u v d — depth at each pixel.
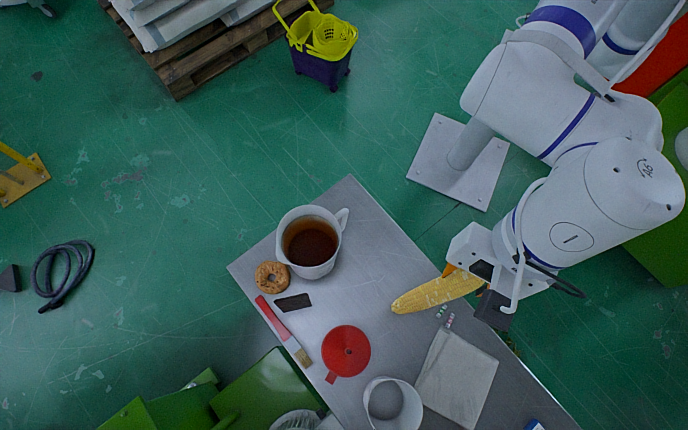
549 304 1.728
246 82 2.131
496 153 1.974
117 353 1.650
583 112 0.432
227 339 1.673
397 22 2.285
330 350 0.818
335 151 1.986
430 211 1.878
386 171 1.949
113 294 1.735
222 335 1.678
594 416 1.573
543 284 0.516
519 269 0.428
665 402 1.589
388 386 0.829
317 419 1.284
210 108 2.073
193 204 1.885
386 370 0.843
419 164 1.950
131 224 1.849
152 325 1.690
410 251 0.935
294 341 0.851
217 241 1.822
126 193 1.903
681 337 1.679
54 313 1.705
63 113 2.061
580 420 1.568
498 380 0.837
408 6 2.329
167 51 2.024
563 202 0.380
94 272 1.769
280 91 2.111
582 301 1.733
